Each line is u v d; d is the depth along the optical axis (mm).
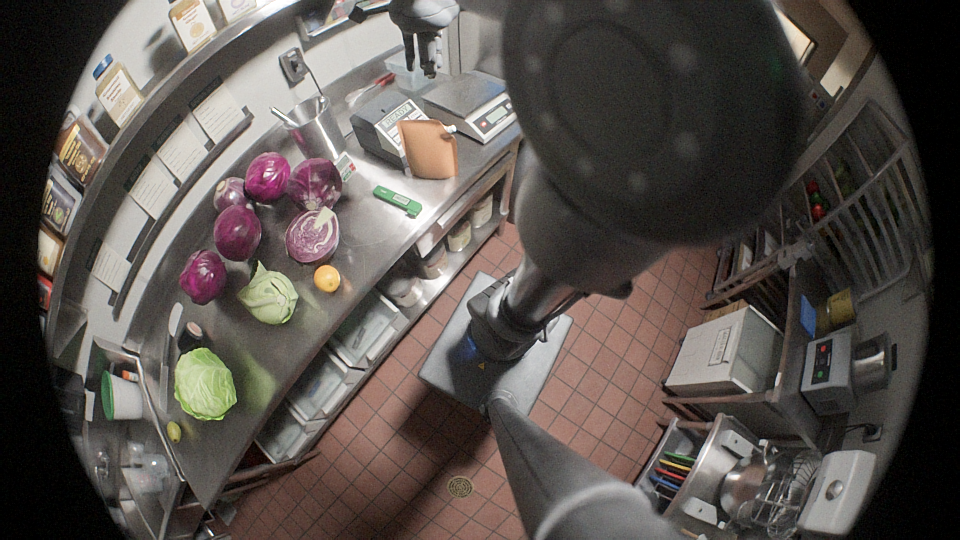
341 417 1244
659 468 949
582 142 79
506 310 378
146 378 422
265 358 529
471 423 1276
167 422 386
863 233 420
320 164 584
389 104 637
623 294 163
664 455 1014
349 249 649
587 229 110
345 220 682
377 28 795
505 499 1111
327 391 996
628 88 52
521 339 381
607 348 1436
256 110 633
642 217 76
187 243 604
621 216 84
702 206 55
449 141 620
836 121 404
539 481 105
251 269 619
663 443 1042
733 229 50
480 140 778
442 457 1198
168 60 222
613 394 1335
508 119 803
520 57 76
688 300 1552
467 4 87
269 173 596
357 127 685
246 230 549
